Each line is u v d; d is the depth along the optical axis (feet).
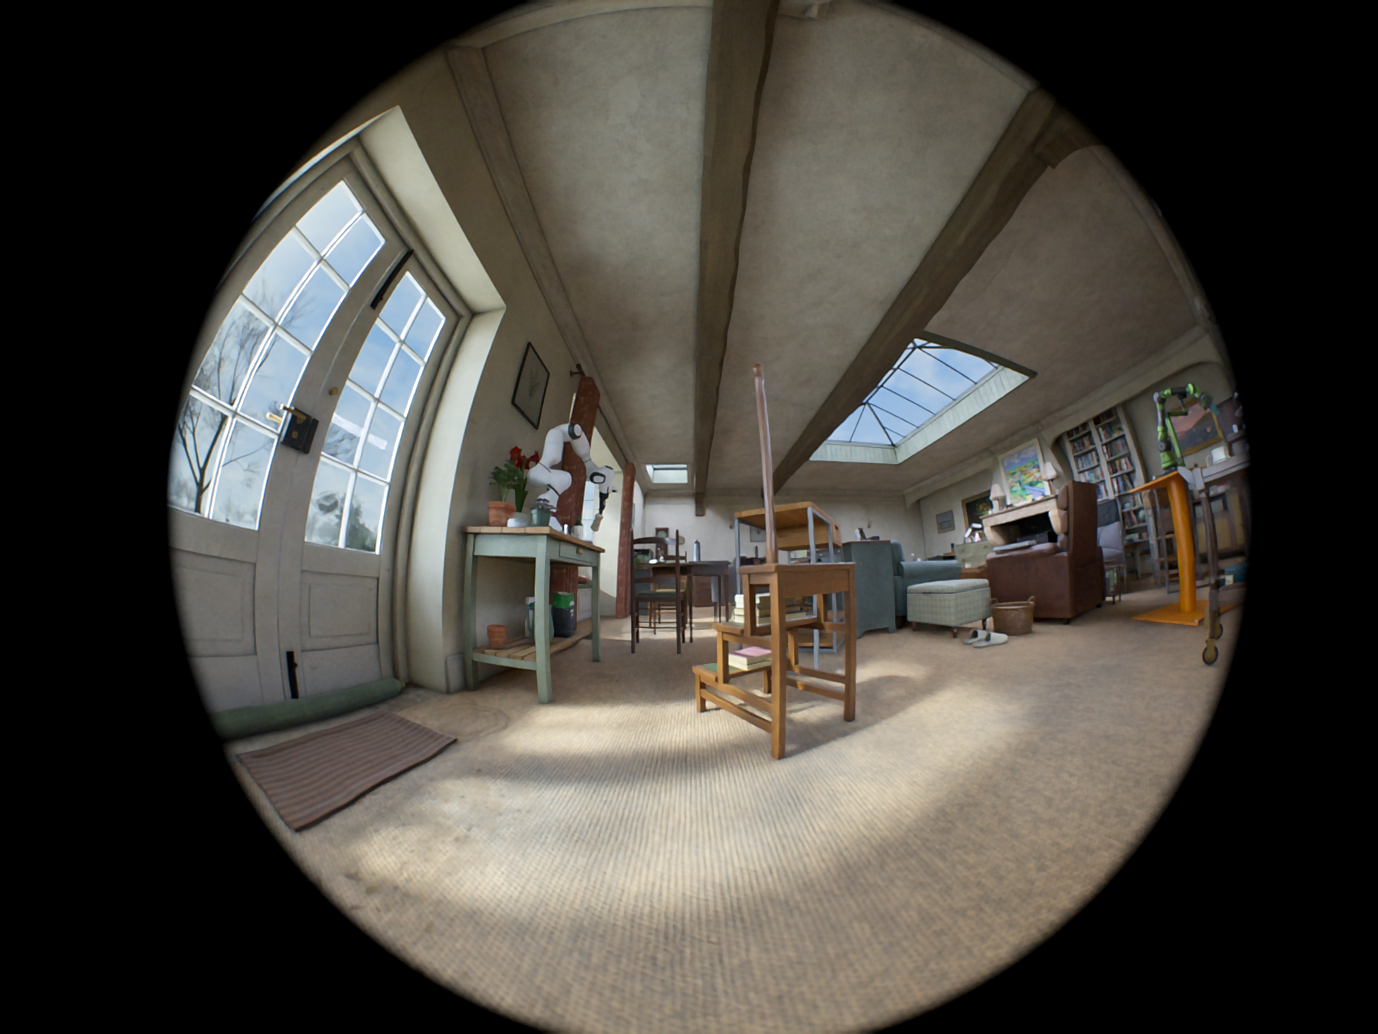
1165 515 4.408
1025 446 12.457
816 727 3.061
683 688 4.739
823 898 0.832
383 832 0.678
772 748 2.528
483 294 4.178
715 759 2.537
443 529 3.706
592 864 1.104
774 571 2.824
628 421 13.556
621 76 1.781
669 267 6.064
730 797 1.915
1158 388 4.363
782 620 2.766
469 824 1.133
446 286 3.612
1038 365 7.401
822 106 2.271
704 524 24.109
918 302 5.764
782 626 2.753
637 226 4.891
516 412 5.654
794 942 0.578
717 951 0.564
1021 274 4.359
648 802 1.830
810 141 2.985
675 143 3.153
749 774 2.244
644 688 4.687
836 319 7.601
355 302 1.998
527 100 1.781
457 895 0.547
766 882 1.017
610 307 7.158
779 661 2.663
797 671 3.922
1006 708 2.273
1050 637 3.897
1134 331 3.612
